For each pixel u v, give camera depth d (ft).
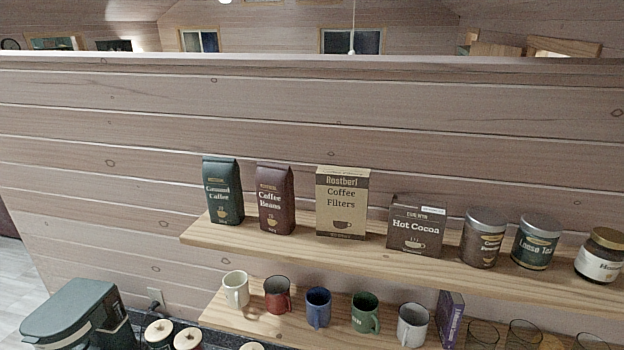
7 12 16.125
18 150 4.115
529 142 2.536
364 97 2.719
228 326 3.320
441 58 2.623
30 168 4.201
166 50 27.437
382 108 2.719
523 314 3.207
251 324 3.337
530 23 8.585
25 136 3.993
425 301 3.453
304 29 23.872
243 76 2.942
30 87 3.622
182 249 4.100
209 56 3.008
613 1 4.933
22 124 3.900
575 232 2.746
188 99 3.164
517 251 2.531
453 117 2.604
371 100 2.715
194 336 4.268
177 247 4.108
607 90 2.268
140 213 4.021
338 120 2.862
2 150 4.194
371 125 2.804
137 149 3.599
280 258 2.731
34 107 3.734
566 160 2.522
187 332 4.219
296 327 3.298
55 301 3.995
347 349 3.071
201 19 25.545
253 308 3.522
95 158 3.824
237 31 25.209
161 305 4.696
